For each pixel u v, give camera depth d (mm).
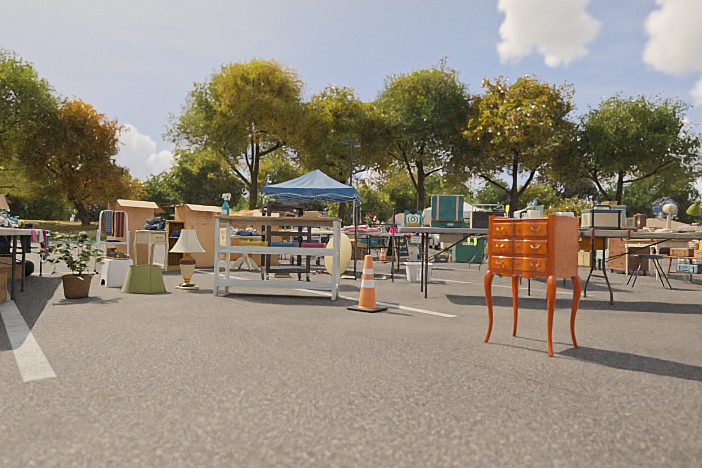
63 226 32890
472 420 1462
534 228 2407
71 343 2351
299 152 42456
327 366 2044
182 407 1511
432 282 6480
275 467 1130
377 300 4362
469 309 3920
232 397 1617
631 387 1849
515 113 34691
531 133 35012
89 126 34155
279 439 1288
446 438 1323
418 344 2529
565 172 38645
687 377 2013
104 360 2050
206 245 8440
